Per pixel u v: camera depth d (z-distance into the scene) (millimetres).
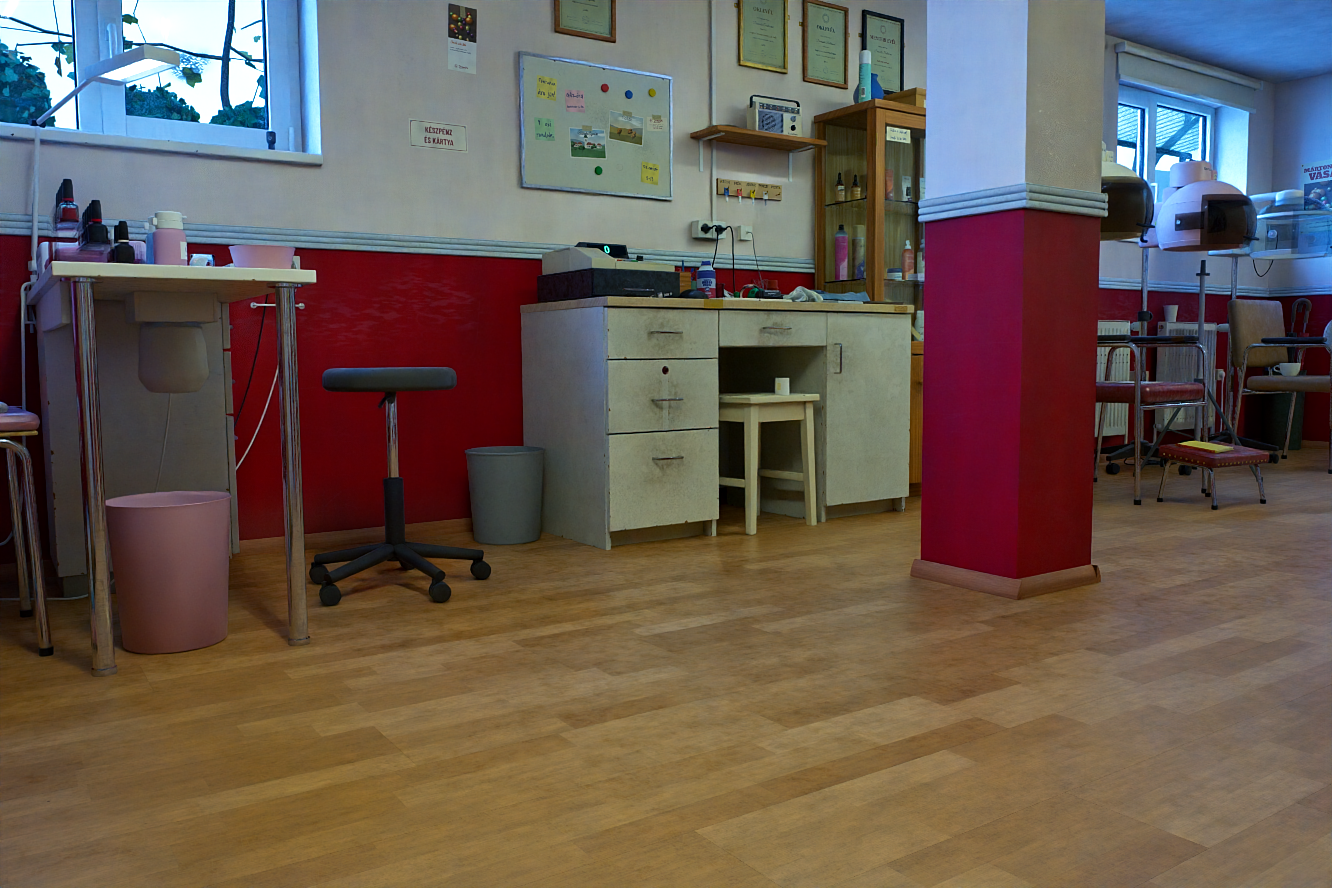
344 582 2695
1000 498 2482
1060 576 2537
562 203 3589
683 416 3219
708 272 3551
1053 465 2506
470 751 1531
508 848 1226
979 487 2532
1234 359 5297
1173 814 1295
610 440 3077
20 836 1258
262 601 2489
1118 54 5295
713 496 3306
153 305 2225
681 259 3869
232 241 2989
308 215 3115
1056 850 1206
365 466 3267
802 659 1981
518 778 1431
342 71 3140
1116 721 1627
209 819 1306
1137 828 1259
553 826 1283
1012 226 2409
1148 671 1881
